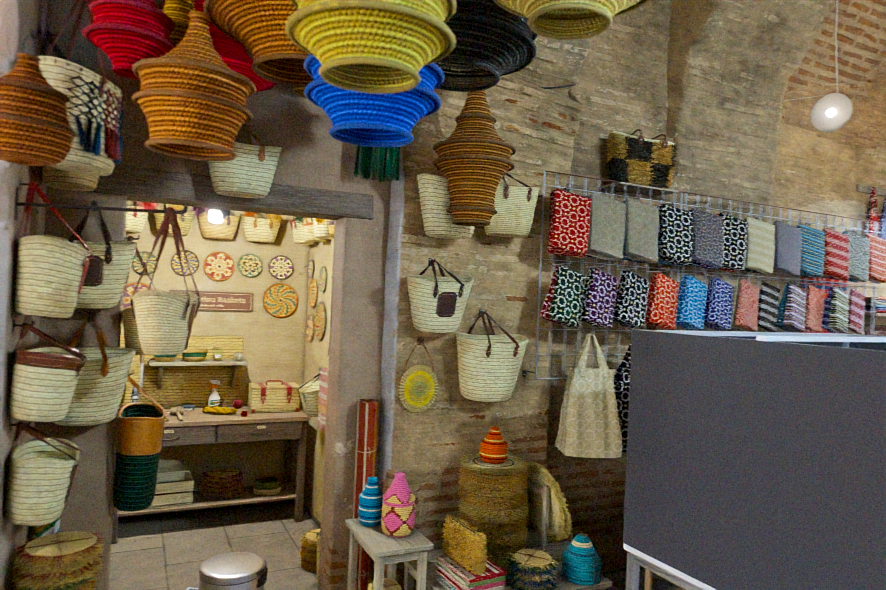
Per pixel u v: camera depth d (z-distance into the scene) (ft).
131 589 11.803
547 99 11.736
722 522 7.209
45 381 7.411
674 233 12.602
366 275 11.340
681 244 12.579
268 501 15.456
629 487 8.481
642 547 8.238
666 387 8.001
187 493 14.805
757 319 13.741
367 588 10.951
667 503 7.910
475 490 10.729
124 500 9.334
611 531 13.586
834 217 15.695
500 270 11.972
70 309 7.816
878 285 17.691
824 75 16.228
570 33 6.168
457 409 11.612
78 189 8.917
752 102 14.586
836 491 6.118
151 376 15.613
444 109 11.386
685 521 7.659
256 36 6.292
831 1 14.080
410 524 9.976
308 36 4.529
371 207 11.310
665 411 7.999
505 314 12.034
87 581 8.308
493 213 10.269
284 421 15.368
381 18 4.241
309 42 4.592
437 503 11.459
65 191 9.292
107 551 9.576
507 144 9.905
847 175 17.027
